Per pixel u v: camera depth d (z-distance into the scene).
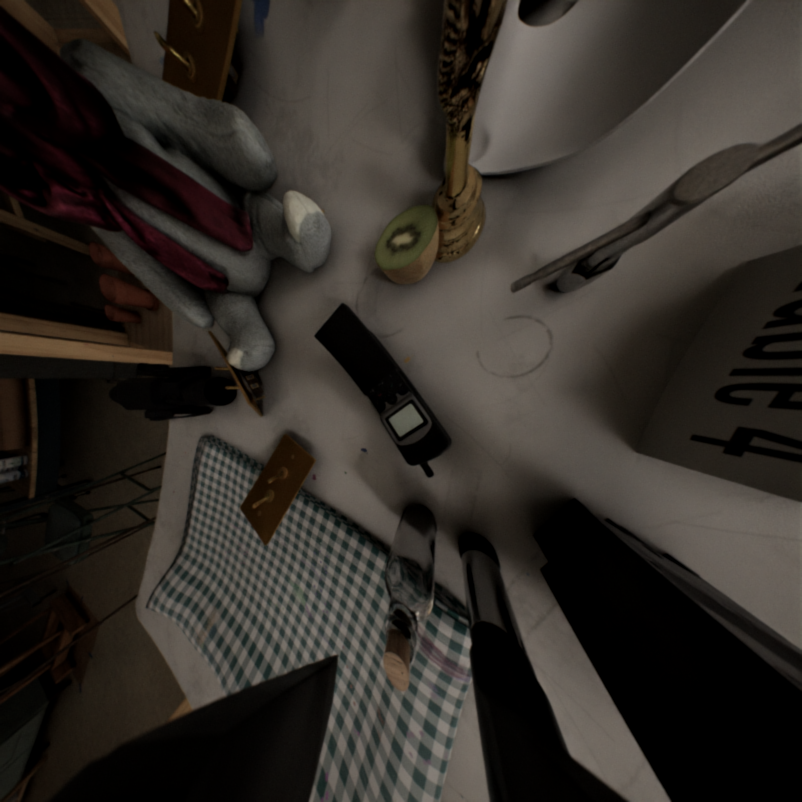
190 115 0.169
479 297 0.162
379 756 0.222
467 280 0.164
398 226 0.152
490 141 0.147
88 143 0.148
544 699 0.106
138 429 2.067
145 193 0.162
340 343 0.179
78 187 0.166
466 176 0.125
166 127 0.171
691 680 0.090
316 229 0.177
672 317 0.128
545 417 0.152
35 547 3.077
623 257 0.133
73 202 0.163
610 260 0.111
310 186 0.215
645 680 0.096
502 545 0.173
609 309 0.136
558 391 0.148
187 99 0.169
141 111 0.165
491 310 0.159
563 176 0.140
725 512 0.131
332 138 0.200
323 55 0.197
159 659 2.093
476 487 0.177
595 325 0.138
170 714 2.013
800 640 0.131
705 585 0.121
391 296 0.191
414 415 0.166
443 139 0.164
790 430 0.104
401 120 0.175
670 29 0.116
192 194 0.169
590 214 0.136
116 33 0.967
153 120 0.168
